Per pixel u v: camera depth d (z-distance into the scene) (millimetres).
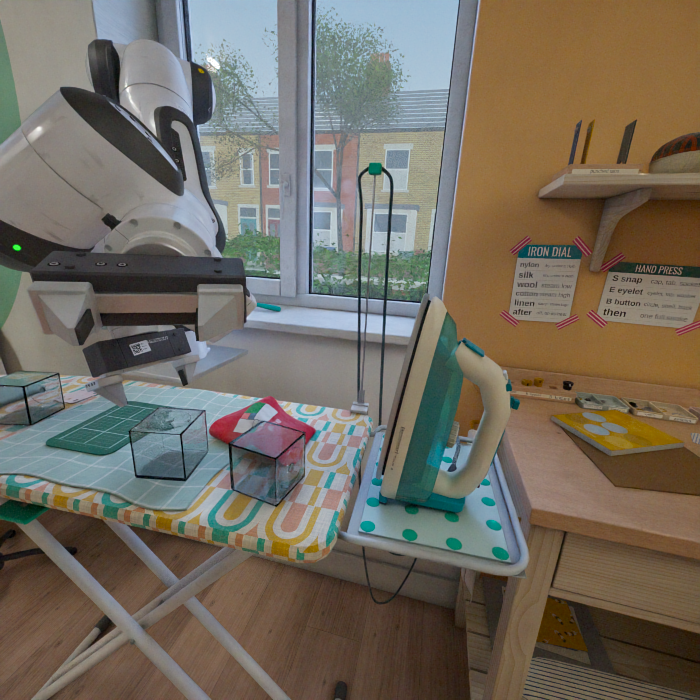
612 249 888
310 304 1393
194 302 264
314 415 746
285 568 1413
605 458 671
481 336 1020
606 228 840
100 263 251
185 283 260
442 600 1286
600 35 789
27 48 1122
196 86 694
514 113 862
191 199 382
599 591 570
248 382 1257
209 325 236
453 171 1151
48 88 1141
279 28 1144
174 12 1208
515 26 819
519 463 647
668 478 621
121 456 576
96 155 297
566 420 788
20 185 294
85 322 218
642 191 707
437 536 468
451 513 508
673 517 533
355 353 1128
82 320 215
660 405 912
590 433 736
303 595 1310
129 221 286
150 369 914
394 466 482
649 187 698
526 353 1003
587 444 717
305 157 1250
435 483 510
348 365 1145
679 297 879
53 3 1064
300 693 1030
